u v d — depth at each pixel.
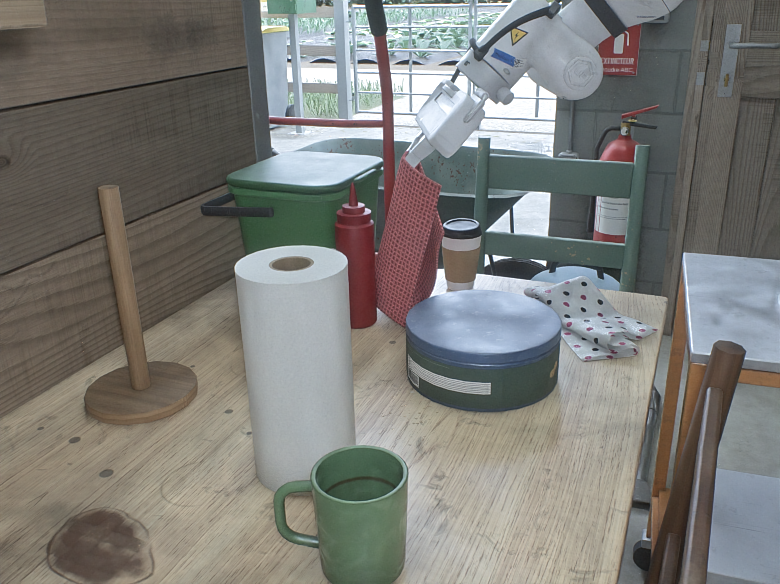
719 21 2.310
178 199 1.128
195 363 0.985
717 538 1.270
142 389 0.894
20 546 0.665
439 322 0.909
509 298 0.974
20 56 0.841
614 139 2.559
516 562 0.634
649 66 2.435
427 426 0.833
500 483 0.735
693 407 1.041
